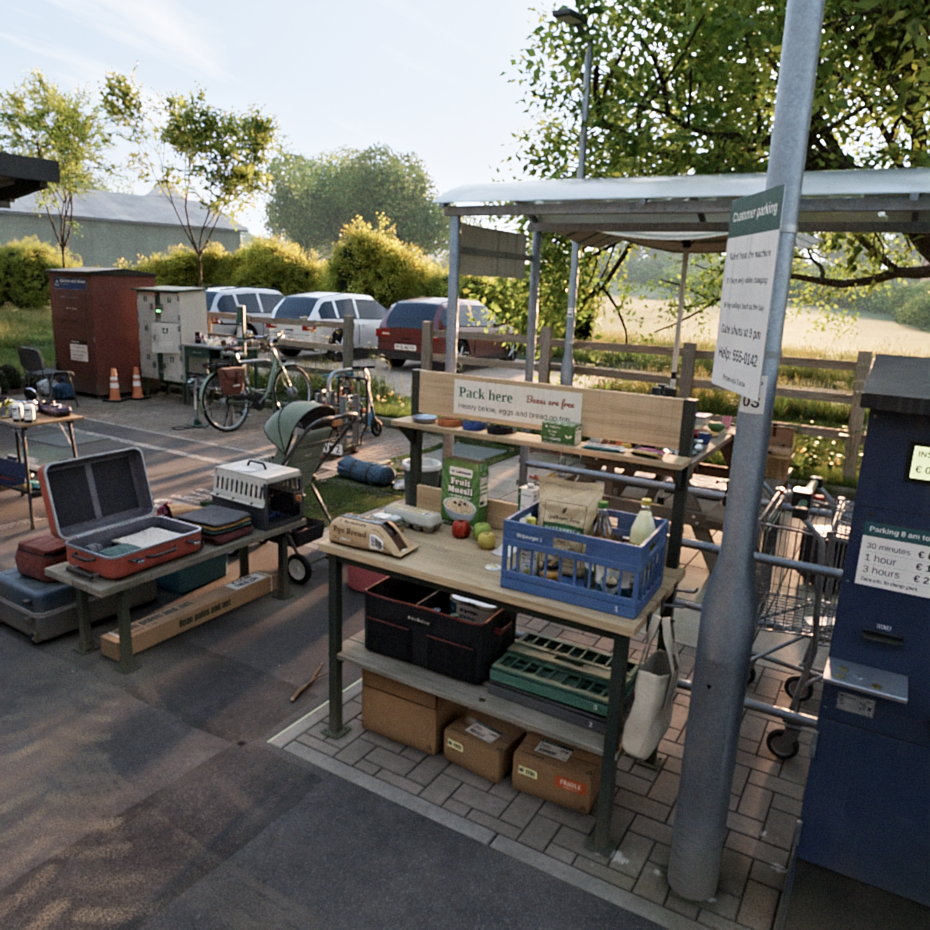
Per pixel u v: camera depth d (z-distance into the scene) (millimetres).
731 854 2429
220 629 3853
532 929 2113
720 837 2199
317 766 2795
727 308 2013
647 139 7537
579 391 2761
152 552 3413
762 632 4064
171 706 3143
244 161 11687
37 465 6919
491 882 2278
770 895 2264
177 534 3665
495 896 2225
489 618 2843
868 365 6780
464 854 2388
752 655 3441
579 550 2511
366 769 2790
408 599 3190
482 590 2463
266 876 2265
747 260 1876
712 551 2791
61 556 3691
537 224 3762
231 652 3621
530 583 2414
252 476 4015
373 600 2892
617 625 2229
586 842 2452
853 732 1879
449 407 3072
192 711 3115
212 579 4454
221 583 4432
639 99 7510
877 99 6083
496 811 2593
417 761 2853
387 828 2490
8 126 10963
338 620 2895
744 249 1901
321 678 3419
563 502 2527
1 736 2886
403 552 2708
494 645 2770
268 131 11779
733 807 2656
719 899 2243
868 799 1888
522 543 2400
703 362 17782
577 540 2302
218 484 4215
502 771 2747
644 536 2423
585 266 9553
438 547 2826
